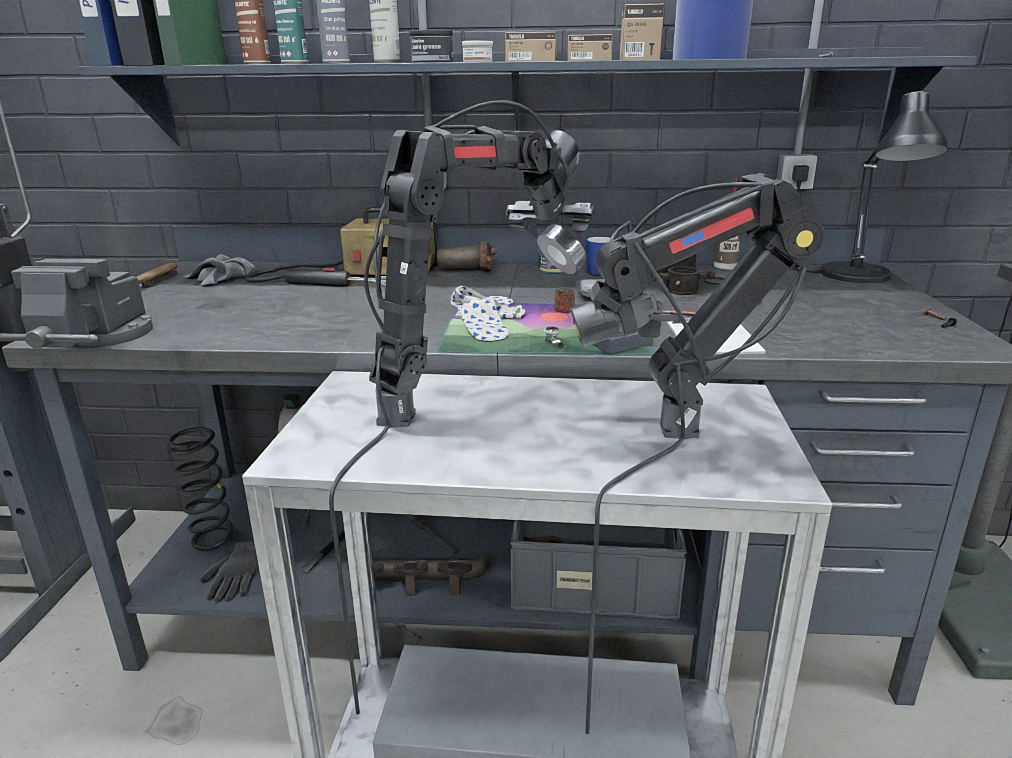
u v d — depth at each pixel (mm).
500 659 1506
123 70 1635
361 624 1584
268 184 2006
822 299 1666
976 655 1763
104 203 2059
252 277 1899
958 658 1825
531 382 1323
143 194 2041
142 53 1618
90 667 1825
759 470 1023
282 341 1438
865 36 1765
